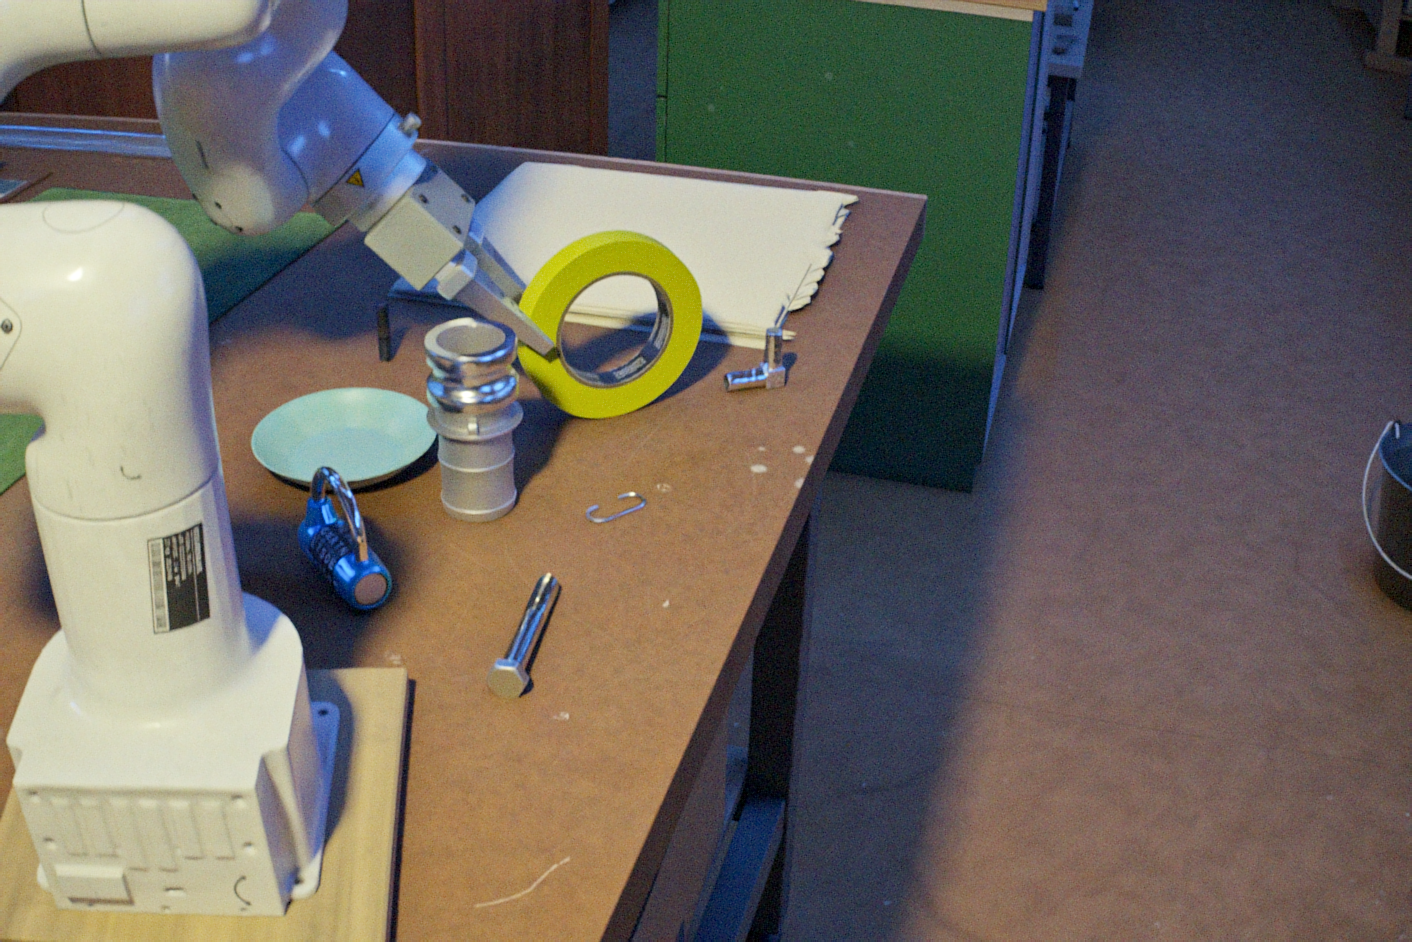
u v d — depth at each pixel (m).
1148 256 3.714
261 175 0.811
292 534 0.879
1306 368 3.202
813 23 2.355
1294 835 1.945
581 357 1.090
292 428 0.967
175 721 0.588
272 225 0.864
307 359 1.076
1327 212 4.101
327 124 0.858
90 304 0.502
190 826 0.569
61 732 0.580
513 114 2.227
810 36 2.367
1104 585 2.459
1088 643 2.321
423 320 1.136
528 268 1.200
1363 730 2.138
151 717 0.586
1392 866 1.884
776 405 1.037
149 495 0.542
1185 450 2.861
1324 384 3.138
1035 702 2.193
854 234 1.313
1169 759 2.085
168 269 0.519
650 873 0.698
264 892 0.592
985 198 2.426
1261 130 4.756
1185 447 2.871
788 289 1.187
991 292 2.502
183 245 0.531
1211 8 6.373
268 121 0.783
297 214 1.314
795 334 1.134
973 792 2.023
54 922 0.583
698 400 1.039
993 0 2.255
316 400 0.983
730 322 1.124
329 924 0.600
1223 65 5.474
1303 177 4.360
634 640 0.805
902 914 1.825
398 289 1.166
